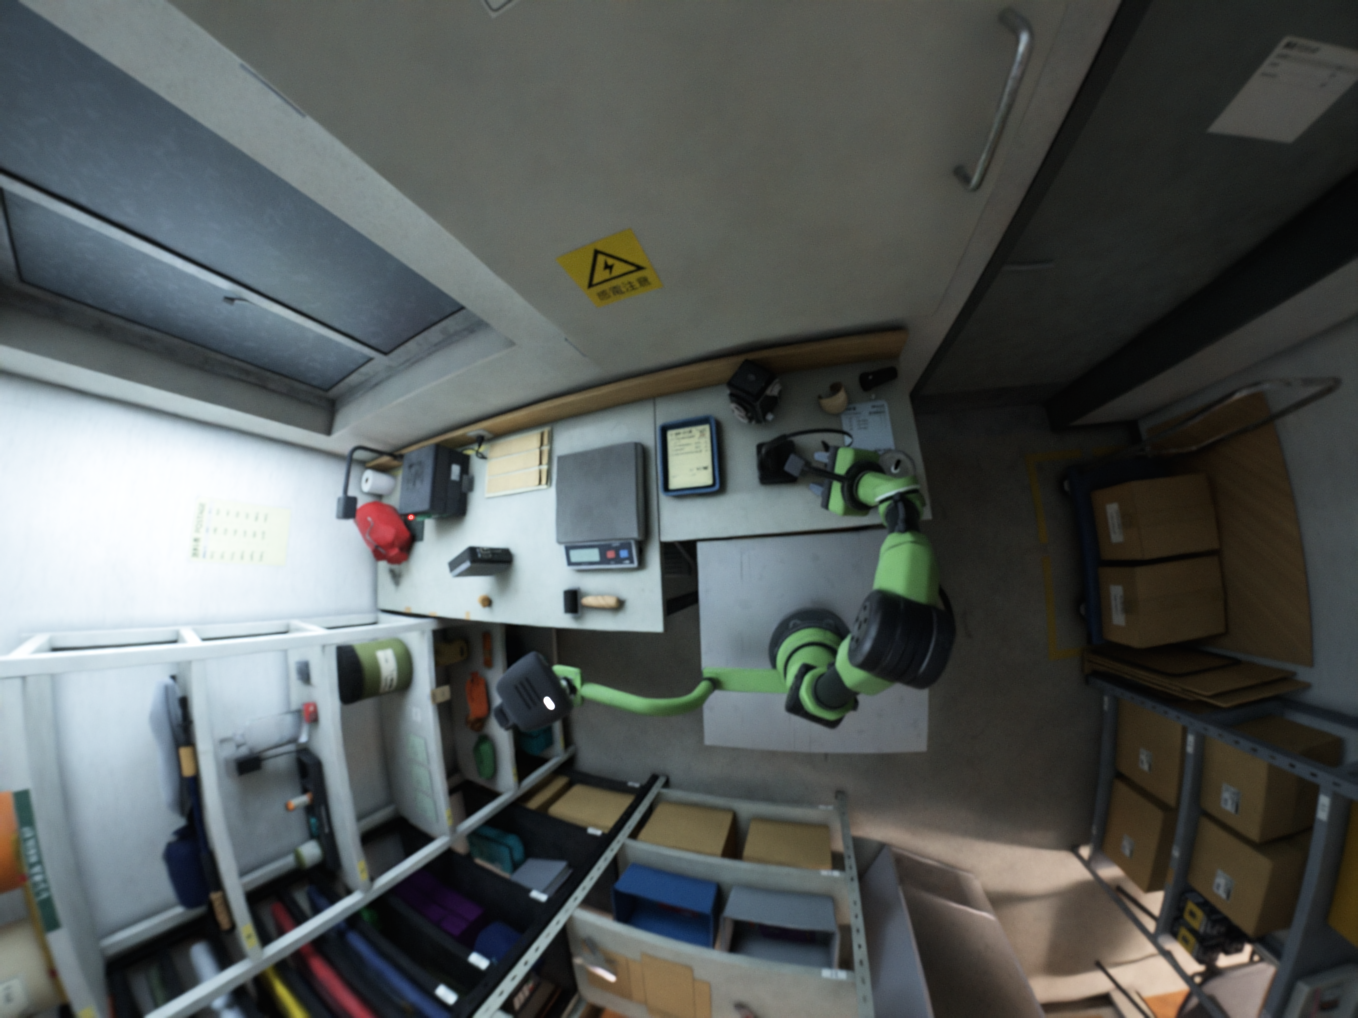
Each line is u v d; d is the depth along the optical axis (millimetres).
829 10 116
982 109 154
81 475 394
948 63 131
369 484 1160
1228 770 410
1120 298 558
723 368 761
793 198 258
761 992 551
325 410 940
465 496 1069
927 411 1360
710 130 199
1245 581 574
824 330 661
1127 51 153
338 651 910
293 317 547
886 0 105
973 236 390
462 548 1057
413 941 624
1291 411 394
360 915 596
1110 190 331
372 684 922
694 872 987
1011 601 1183
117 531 469
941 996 510
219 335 545
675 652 1639
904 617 214
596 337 462
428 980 471
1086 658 1015
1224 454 637
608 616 849
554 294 370
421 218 346
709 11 122
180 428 622
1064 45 139
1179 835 472
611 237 299
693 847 1098
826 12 117
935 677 199
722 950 774
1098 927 722
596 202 258
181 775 394
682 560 1411
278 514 900
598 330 447
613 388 830
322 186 262
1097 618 928
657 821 1268
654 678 1655
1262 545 522
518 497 999
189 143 192
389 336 699
